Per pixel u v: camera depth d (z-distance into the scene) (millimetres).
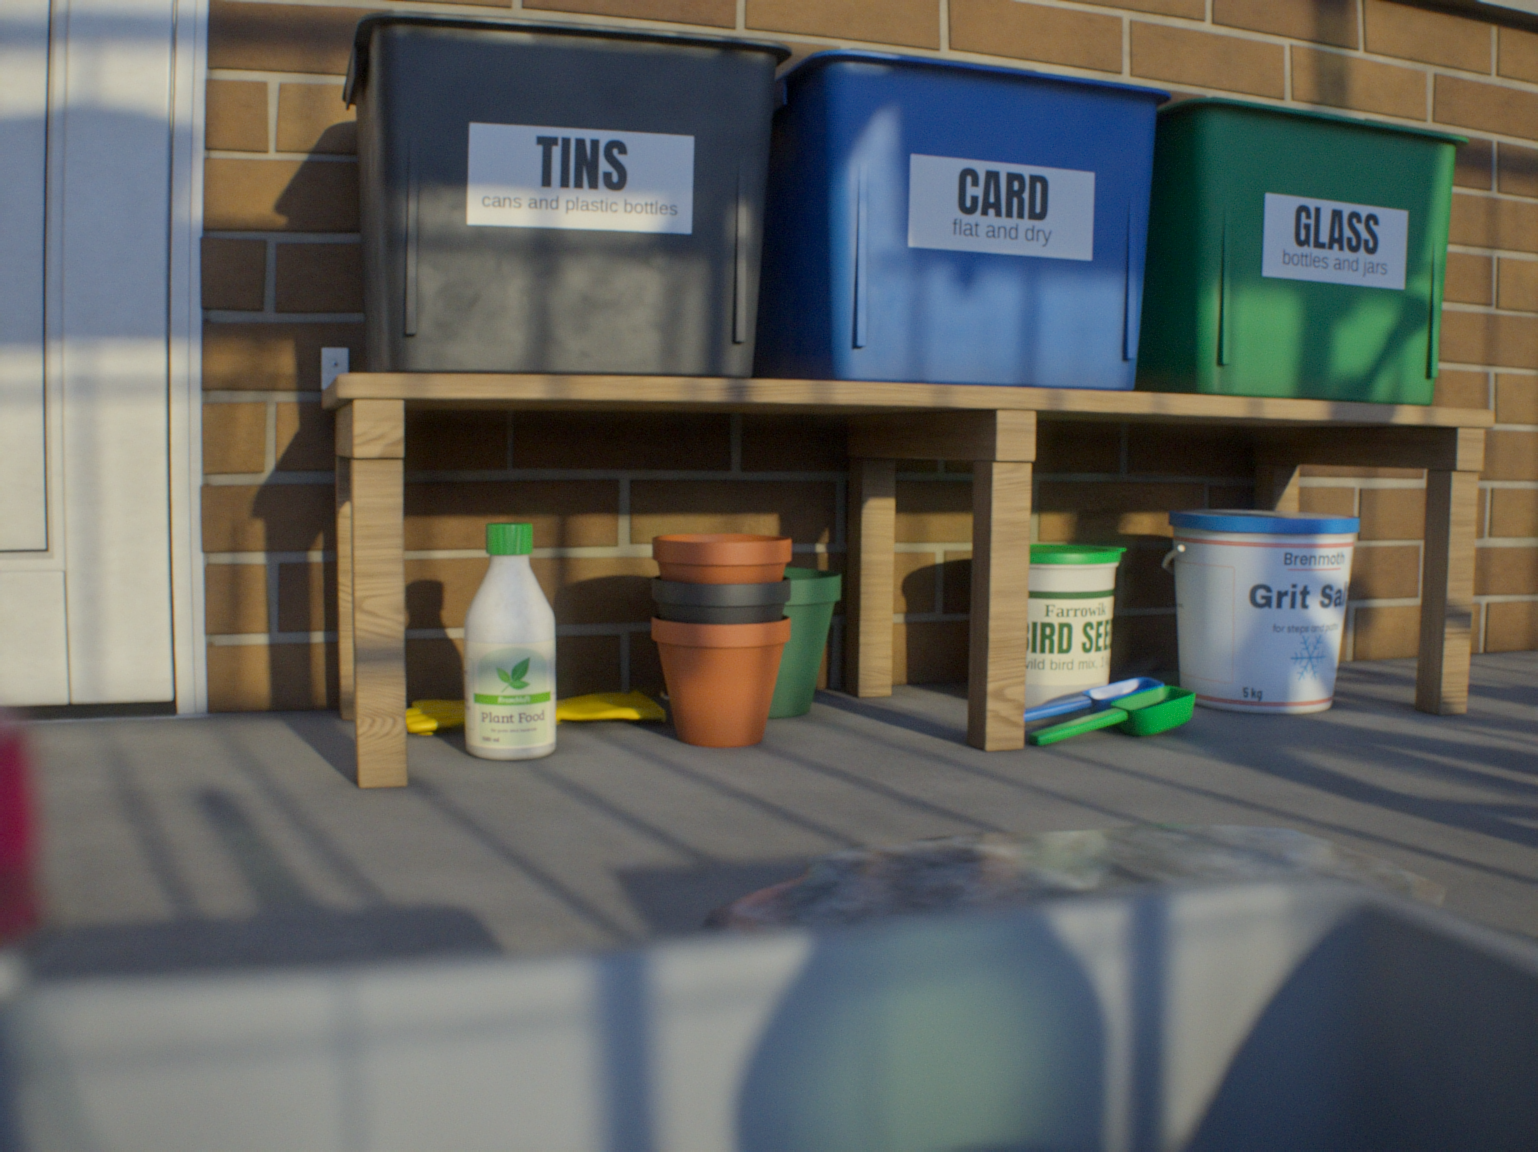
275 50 1273
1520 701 1432
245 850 868
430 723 1227
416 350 1046
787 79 1188
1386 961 263
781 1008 247
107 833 894
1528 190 1753
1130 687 1342
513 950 707
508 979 232
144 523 1281
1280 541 1334
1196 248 1254
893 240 1150
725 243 1107
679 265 1099
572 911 770
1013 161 1173
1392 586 1731
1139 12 1554
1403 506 1726
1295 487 1597
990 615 1182
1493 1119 235
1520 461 1784
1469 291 1733
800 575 1424
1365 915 269
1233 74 1595
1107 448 1583
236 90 1266
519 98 1042
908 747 1211
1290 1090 277
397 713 1039
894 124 1136
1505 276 1751
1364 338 1311
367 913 757
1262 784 1072
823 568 1491
